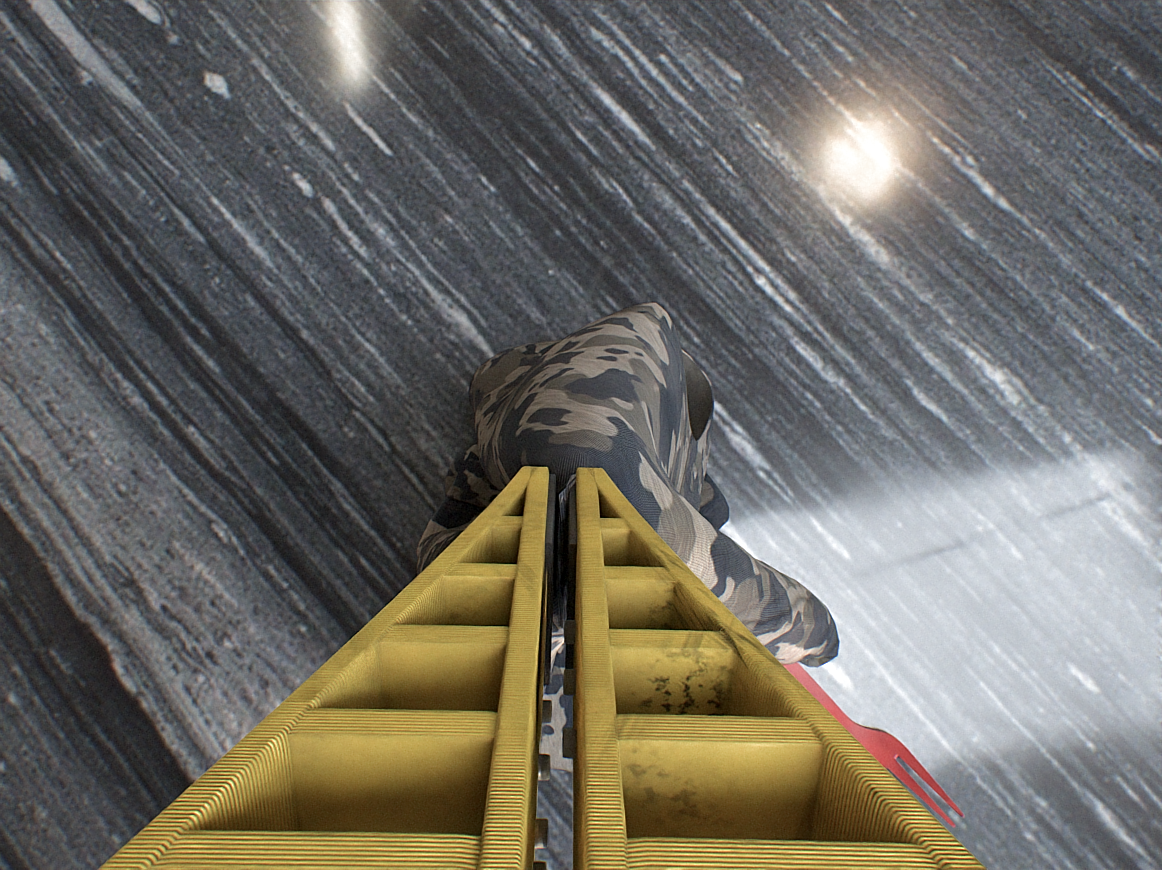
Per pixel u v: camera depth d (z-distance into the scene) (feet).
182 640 1.402
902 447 1.403
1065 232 1.442
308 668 1.389
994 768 1.332
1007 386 1.411
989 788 1.328
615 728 0.232
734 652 0.273
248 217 1.497
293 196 1.499
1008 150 1.465
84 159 1.522
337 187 1.499
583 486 0.400
